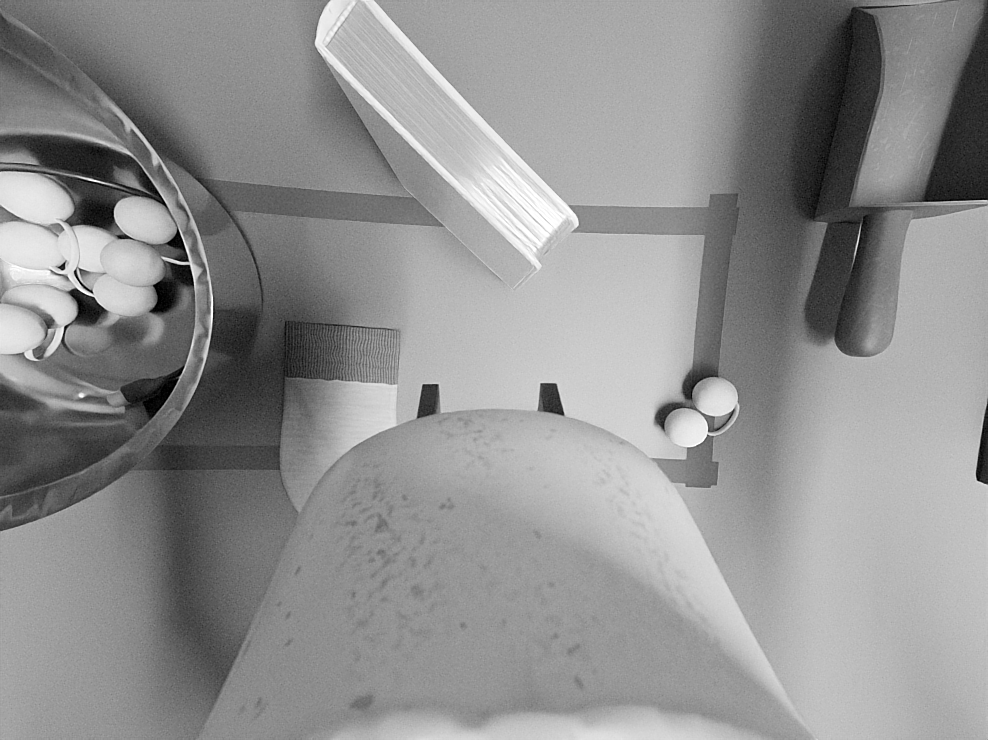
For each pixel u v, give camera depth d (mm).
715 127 346
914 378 373
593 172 348
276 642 58
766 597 394
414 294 357
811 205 355
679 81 342
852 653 400
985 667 401
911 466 381
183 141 341
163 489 372
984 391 375
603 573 58
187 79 336
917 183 347
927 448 380
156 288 350
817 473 381
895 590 394
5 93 290
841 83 345
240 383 363
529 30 336
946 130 340
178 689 393
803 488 383
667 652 52
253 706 52
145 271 313
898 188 350
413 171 237
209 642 389
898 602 395
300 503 374
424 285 356
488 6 333
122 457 247
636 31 337
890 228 325
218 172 343
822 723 407
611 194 350
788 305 364
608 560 59
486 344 363
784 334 367
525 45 337
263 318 357
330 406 364
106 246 308
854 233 358
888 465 381
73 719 393
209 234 268
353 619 55
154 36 333
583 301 360
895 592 394
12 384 344
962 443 380
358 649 51
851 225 357
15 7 331
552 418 83
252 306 310
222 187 344
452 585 55
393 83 179
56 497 247
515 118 342
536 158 346
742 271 360
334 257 352
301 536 73
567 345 364
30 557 376
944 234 360
